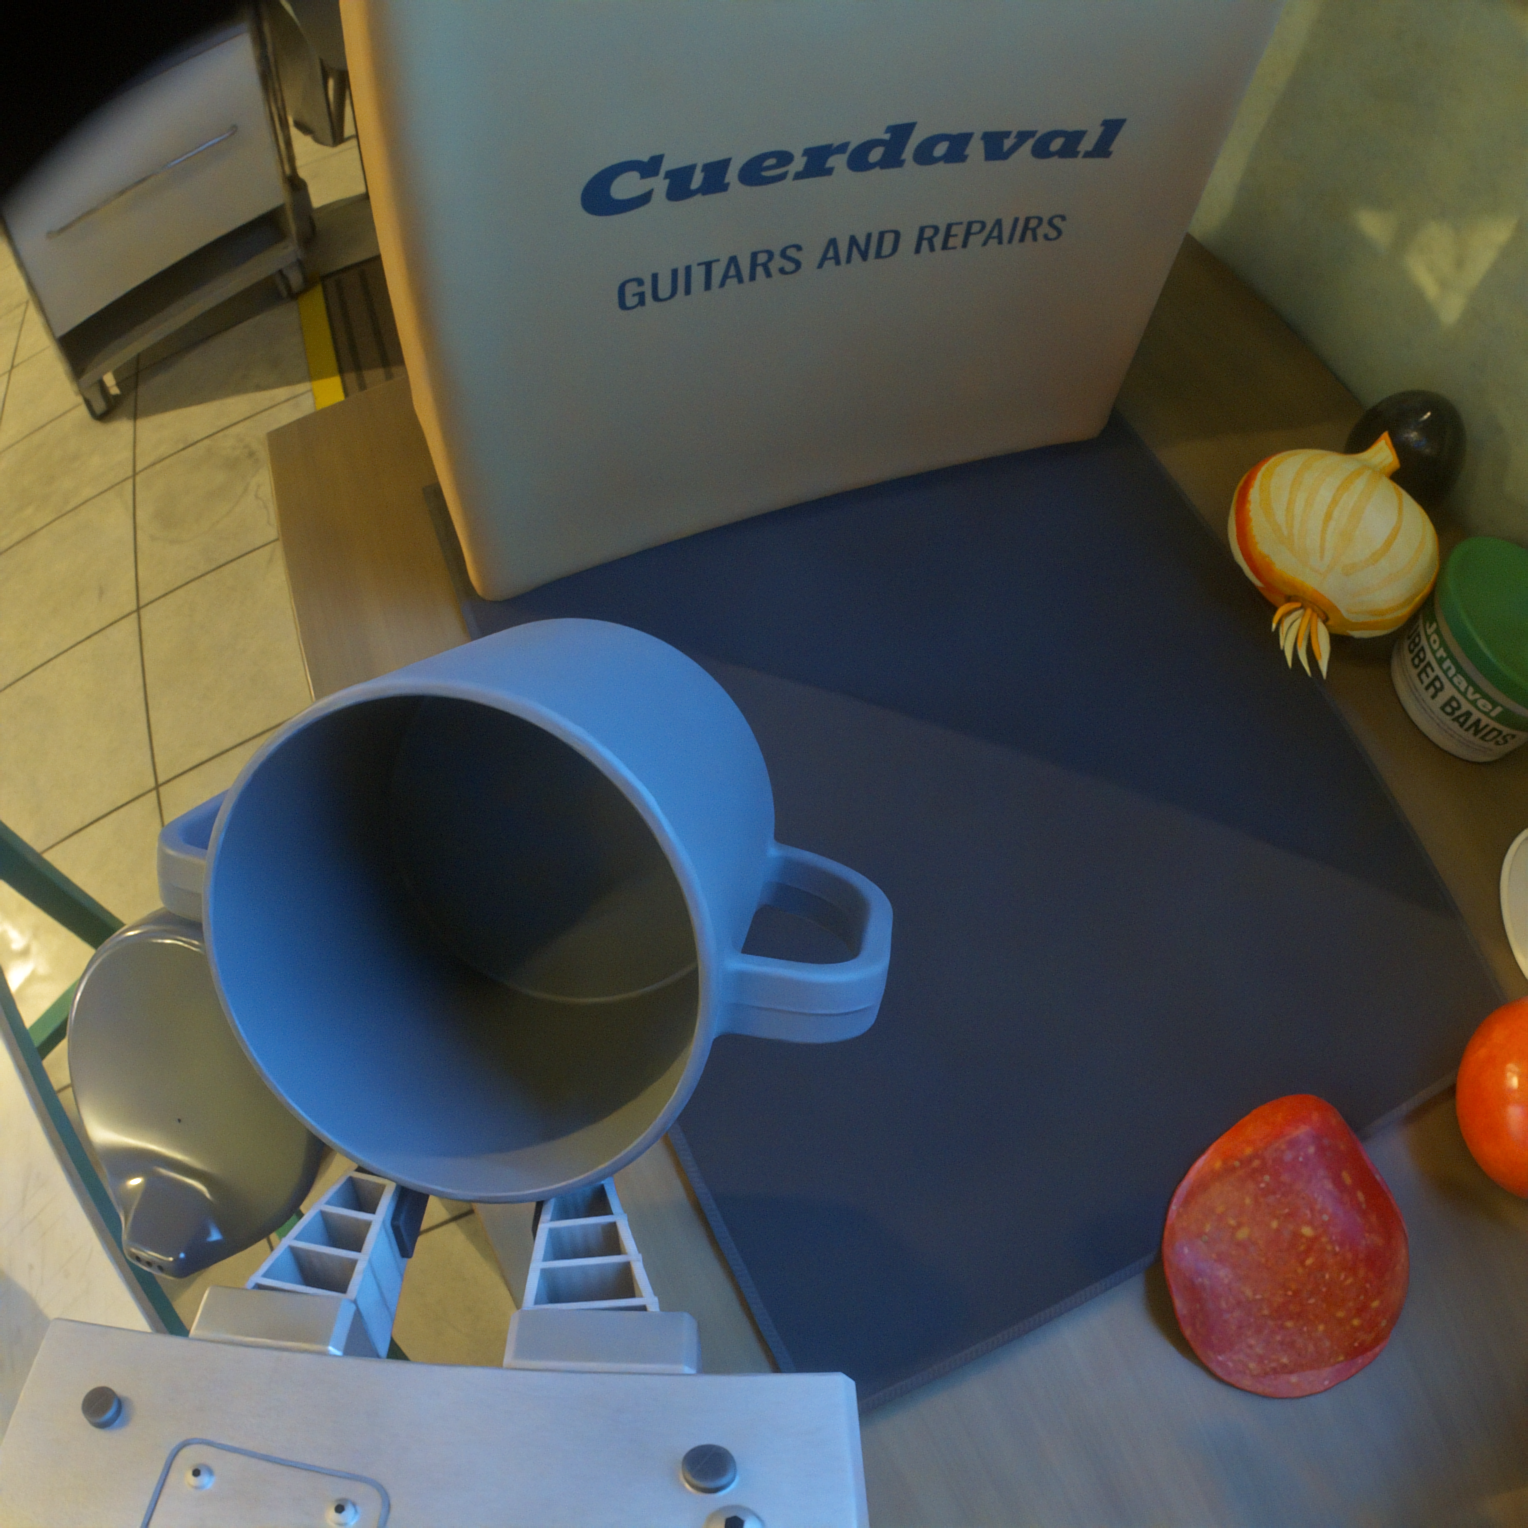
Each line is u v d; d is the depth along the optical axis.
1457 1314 0.312
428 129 0.155
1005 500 0.370
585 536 0.324
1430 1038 0.334
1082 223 0.269
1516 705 0.328
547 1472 0.111
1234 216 0.435
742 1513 0.109
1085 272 0.292
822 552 0.352
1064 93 0.212
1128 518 0.377
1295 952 0.334
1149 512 0.379
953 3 0.172
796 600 0.345
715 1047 0.301
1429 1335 0.309
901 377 0.315
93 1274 0.402
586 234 0.209
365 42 0.127
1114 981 0.323
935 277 0.274
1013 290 0.291
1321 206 0.383
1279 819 0.347
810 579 0.348
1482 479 0.399
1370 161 0.341
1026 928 0.323
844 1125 0.300
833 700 0.336
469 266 0.201
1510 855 0.360
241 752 1.079
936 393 0.329
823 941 0.313
